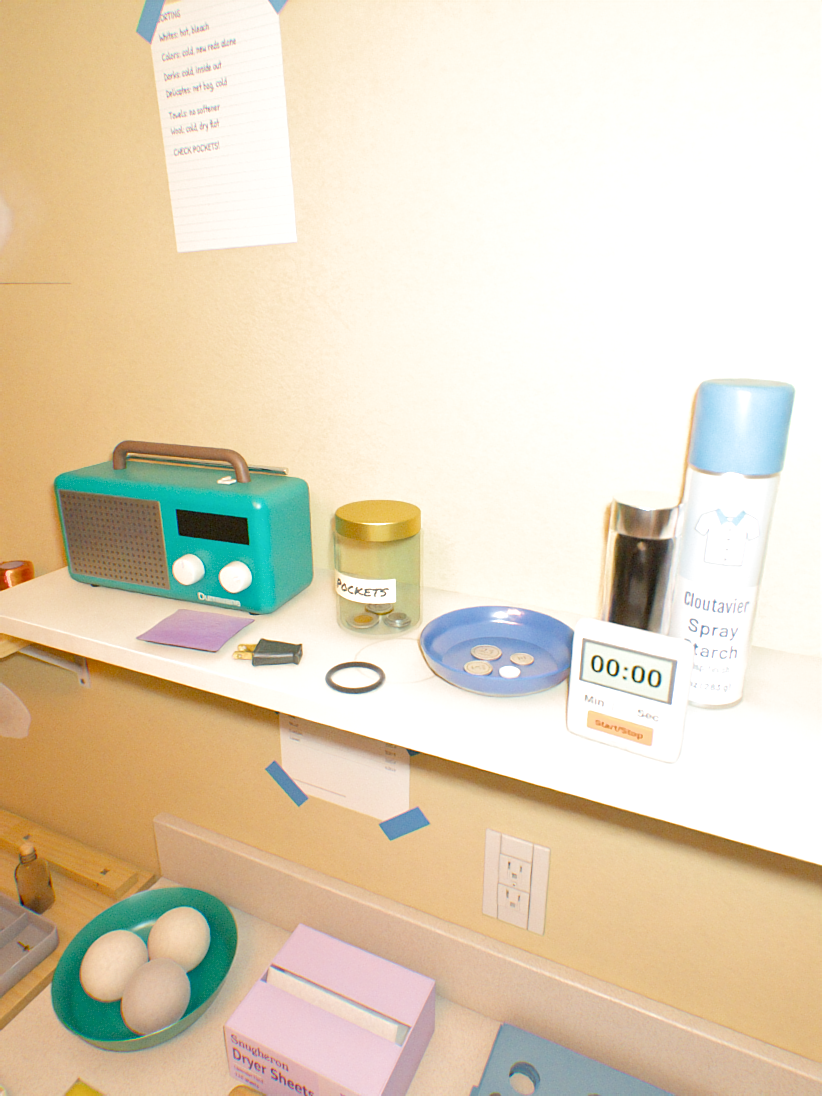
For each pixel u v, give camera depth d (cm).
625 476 56.7
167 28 61.7
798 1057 65.5
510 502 61.5
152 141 65.9
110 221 70.7
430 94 54.2
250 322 67.3
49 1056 75.1
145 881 99.1
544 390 57.3
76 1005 78.1
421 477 64.5
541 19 49.6
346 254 61.1
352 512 56.4
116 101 66.2
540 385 57.4
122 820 101.8
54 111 69.6
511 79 51.5
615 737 42.5
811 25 43.6
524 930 75.6
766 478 42.3
